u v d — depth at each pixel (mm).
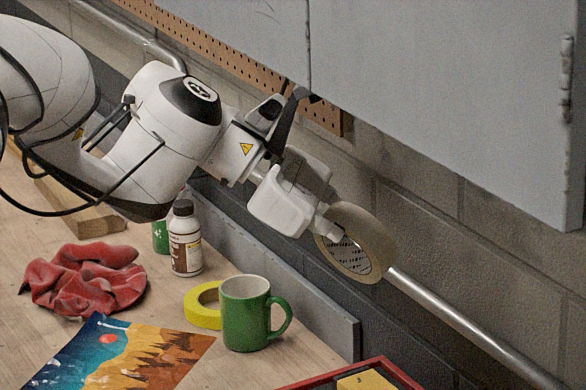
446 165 1090
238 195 2246
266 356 2005
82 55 1392
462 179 1626
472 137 1047
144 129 1560
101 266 2228
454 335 1724
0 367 2000
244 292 2055
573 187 959
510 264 1574
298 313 2094
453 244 1677
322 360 1989
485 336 1623
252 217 2215
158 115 1550
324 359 1991
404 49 1107
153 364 1993
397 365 1880
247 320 1990
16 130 1361
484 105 1023
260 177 2102
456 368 1738
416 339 1815
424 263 1751
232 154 1640
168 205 1598
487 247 1610
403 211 1770
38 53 1328
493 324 1636
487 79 1011
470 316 1679
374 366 1888
